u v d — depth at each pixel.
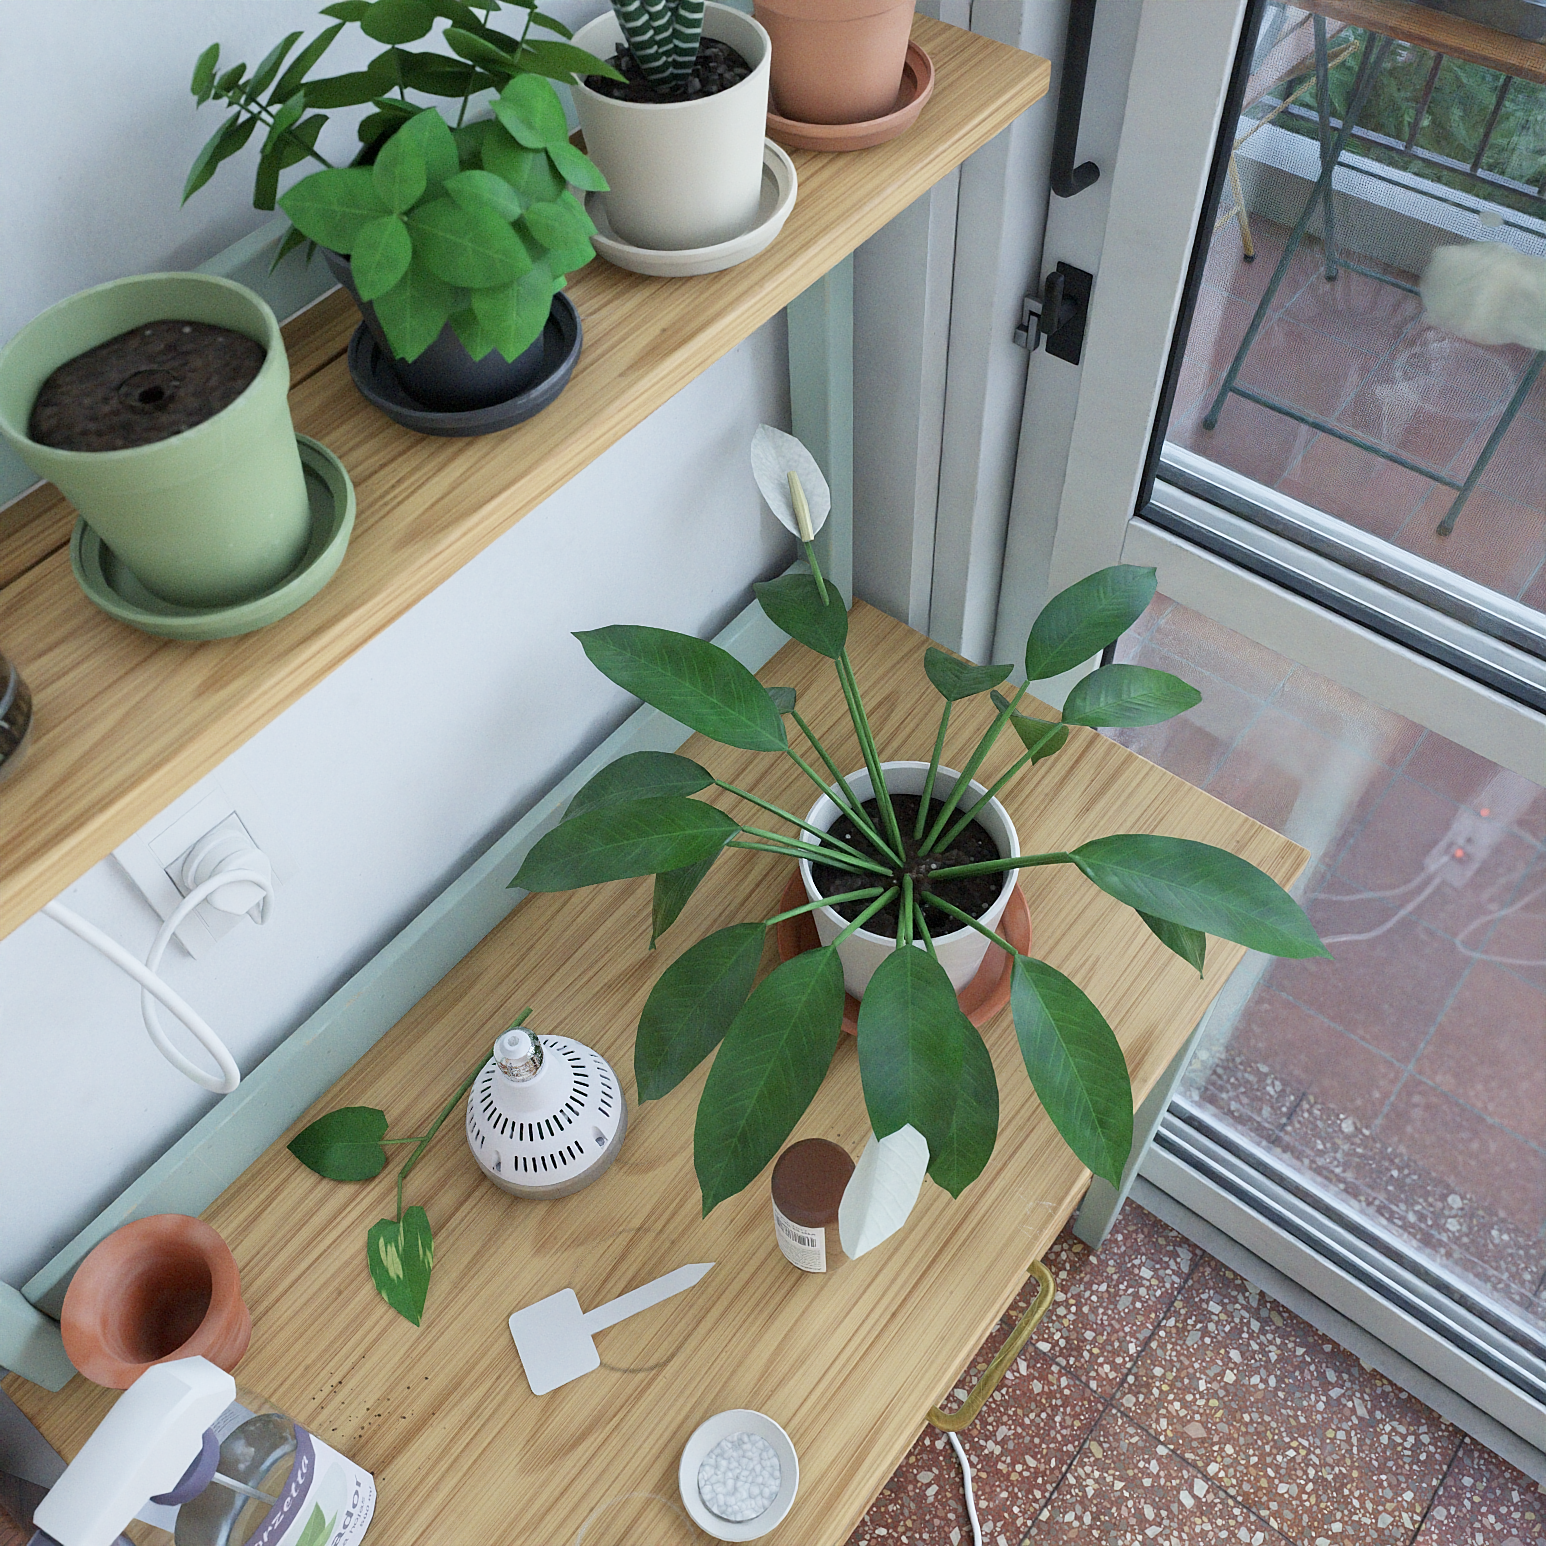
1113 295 0.852
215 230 0.575
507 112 0.469
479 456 0.552
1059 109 0.790
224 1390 0.596
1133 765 1.030
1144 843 0.810
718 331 0.595
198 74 0.489
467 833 0.943
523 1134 0.827
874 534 1.101
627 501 0.897
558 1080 0.828
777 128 0.656
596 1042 0.921
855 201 0.640
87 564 0.509
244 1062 0.874
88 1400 0.805
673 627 1.020
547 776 0.986
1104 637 0.851
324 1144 0.880
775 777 1.036
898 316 0.927
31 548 0.532
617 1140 0.865
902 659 1.095
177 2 0.517
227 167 0.565
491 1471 0.777
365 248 0.451
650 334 0.591
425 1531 0.761
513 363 0.551
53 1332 0.776
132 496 0.450
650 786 0.853
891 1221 0.632
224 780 0.726
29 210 0.512
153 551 0.476
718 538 1.008
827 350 0.902
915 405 0.974
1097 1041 0.770
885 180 0.649
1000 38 0.777
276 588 0.511
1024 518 1.095
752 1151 0.754
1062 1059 0.768
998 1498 1.479
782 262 0.616
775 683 1.086
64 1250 0.795
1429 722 0.917
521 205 0.476
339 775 0.808
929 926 0.851
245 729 0.492
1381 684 0.922
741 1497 0.757
